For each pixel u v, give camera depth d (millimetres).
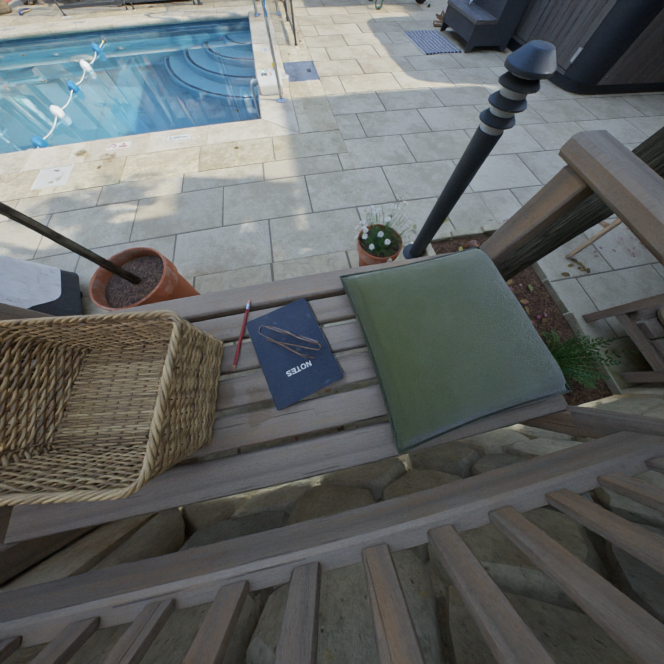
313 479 689
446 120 1375
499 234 383
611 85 1515
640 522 270
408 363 278
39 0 2278
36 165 1179
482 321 297
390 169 1167
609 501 297
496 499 193
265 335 318
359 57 1738
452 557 153
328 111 1394
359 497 448
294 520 419
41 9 2244
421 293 314
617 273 925
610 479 190
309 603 142
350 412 316
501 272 649
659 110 1502
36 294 660
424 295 312
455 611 217
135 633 142
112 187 1104
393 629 119
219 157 1199
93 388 319
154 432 189
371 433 306
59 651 139
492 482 217
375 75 1612
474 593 127
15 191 1096
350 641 200
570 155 253
